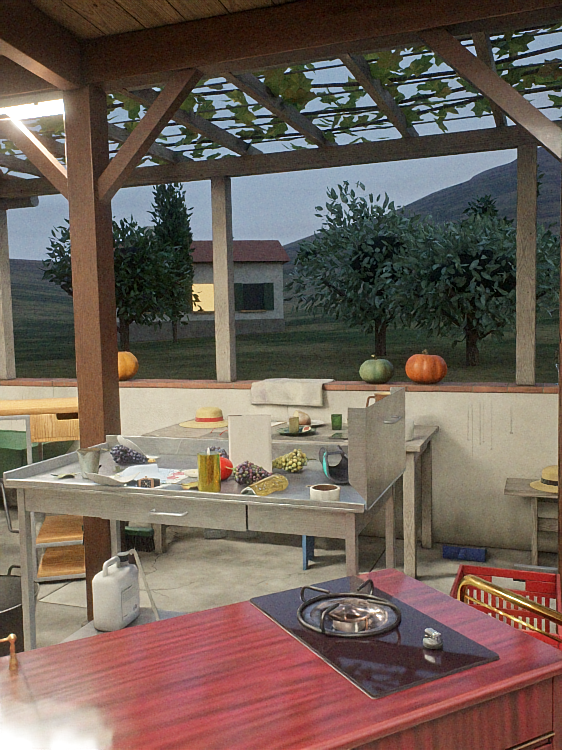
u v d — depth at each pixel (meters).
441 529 4.536
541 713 1.279
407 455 3.853
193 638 1.405
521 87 4.012
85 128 3.114
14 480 2.515
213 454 2.316
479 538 4.456
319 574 4.030
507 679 1.226
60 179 3.221
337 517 2.138
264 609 1.521
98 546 3.274
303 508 2.143
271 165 4.792
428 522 4.430
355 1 2.676
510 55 3.530
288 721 1.111
